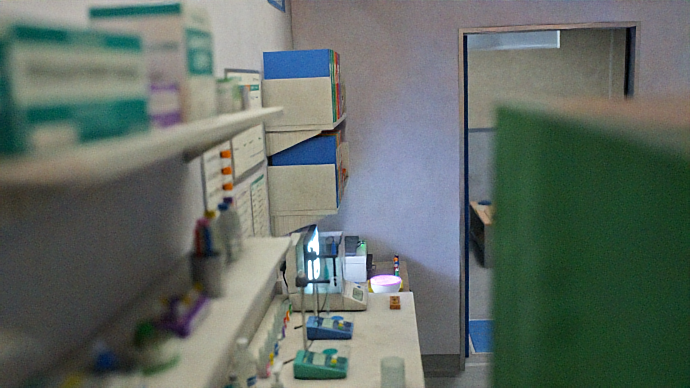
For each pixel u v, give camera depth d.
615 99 0.669
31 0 0.914
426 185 3.639
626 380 0.319
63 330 0.981
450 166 3.608
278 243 1.642
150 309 1.184
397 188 3.654
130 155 0.650
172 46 0.979
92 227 1.091
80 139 0.670
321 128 2.625
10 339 0.478
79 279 1.039
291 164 2.691
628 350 0.315
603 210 0.354
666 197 0.261
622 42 6.436
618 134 0.325
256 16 2.547
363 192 3.672
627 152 0.313
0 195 0.666
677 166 0.250
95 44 0.699
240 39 2.254
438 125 3.568
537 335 0.501
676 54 3.404
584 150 0.388
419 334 3.817
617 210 0.331
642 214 0.290
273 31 2.927
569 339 0.429
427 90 3.535
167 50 0.980
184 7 0.975
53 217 0.963
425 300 3.773
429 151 3.600
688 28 3.374
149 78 0.991
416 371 1.947
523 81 6.581
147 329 0.934
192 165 1.664
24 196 0.665
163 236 1.435
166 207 1.460
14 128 0.576
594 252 0.373
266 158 2.678
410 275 3.749
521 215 0.584
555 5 3.400
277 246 1.612
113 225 1.175
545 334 0.478
